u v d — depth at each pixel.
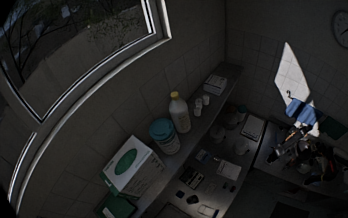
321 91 0.689
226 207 0.831
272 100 1.159
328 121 0.688
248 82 1.218
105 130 0.409
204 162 1.127
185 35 0.588
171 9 0.436
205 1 0.583
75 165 0.309
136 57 0.432
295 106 0.910
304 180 0.760
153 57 0.486
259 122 1.344
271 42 0.790
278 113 1.204
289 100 1.011
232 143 1.241
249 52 0.987
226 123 1.305
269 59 0.905
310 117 0.838
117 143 0.479
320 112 0.729
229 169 1.067
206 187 0.987
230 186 0.957
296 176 0.833
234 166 1.078
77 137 0.308
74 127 0.292
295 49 0.680
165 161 0.596
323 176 0.507
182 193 0.958
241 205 1.411
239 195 1.530
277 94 1.073
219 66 1.084
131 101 0.478
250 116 1.418
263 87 1.137
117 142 0.478
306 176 0.785
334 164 0.417
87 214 0.362
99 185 0.431
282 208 1.161
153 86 0.553
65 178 0.266
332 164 0.430
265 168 0.995
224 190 0.942
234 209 1.391
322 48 0.489
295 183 0.790
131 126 0.523
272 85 1.052
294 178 0.828
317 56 0.564
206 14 0.651
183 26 0.546
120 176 0.373
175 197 0.951
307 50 0.606
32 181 0.123
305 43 0.584
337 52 0.389
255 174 1.194
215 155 1.172
